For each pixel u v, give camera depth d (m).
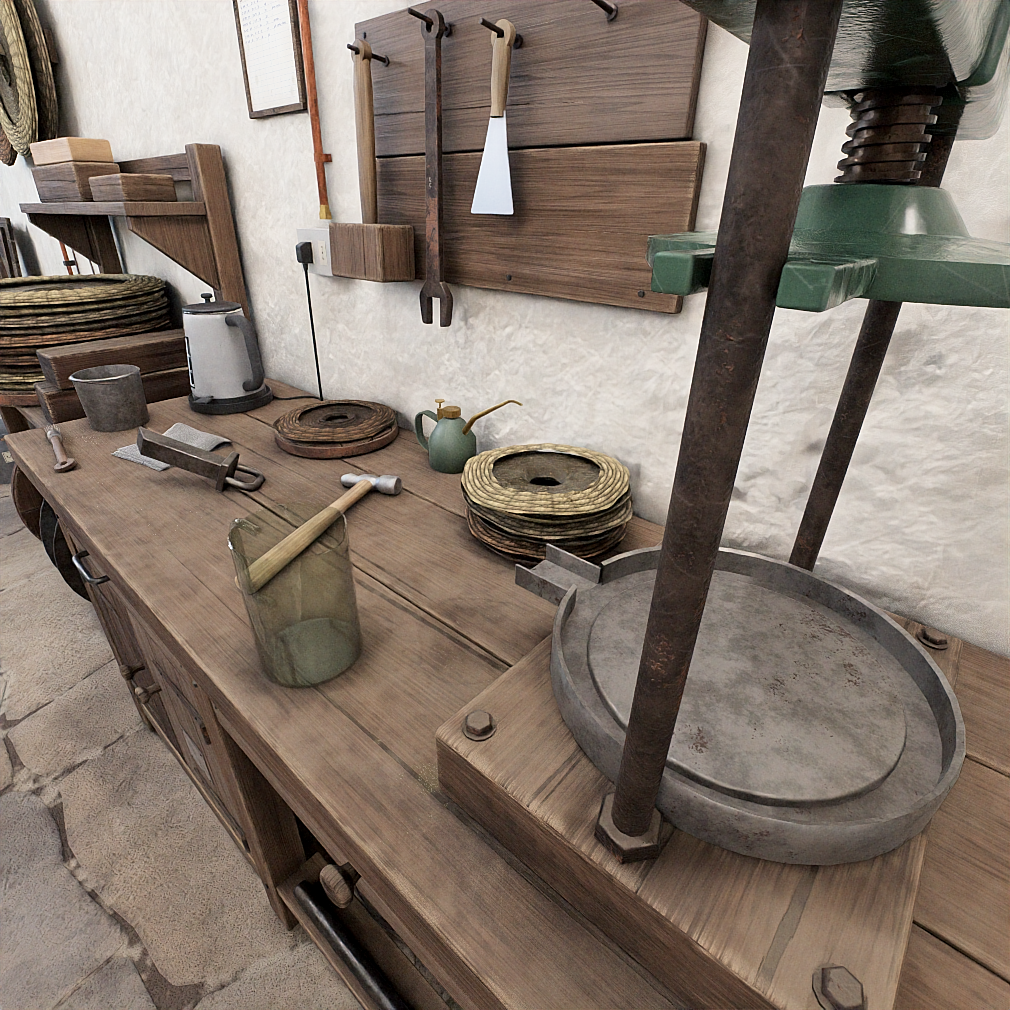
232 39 1.119
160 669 0.942
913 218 0.256
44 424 1.363
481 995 0.342
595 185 0.700
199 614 0.622
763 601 0.519
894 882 0.317
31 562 2.104
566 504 0.688
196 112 1.304
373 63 0.868
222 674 0.544
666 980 0.322
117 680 1.593
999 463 0.549
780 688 0.423
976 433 0.554
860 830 0.309
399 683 0.540
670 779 0.334
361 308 1.145
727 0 0.157
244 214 1.317
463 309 0.960
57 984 0.953
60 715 1.476
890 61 0.208
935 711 0.410
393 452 1.045
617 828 0.329
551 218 0.758
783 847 0.318
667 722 0.278
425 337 1.048
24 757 1.359
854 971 0.278
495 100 0.702
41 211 1.575
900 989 0.326
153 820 1.231
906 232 0.255
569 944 0.347
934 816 0.427
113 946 1.010
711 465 0.211
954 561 0.605
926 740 0.391
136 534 0.769
